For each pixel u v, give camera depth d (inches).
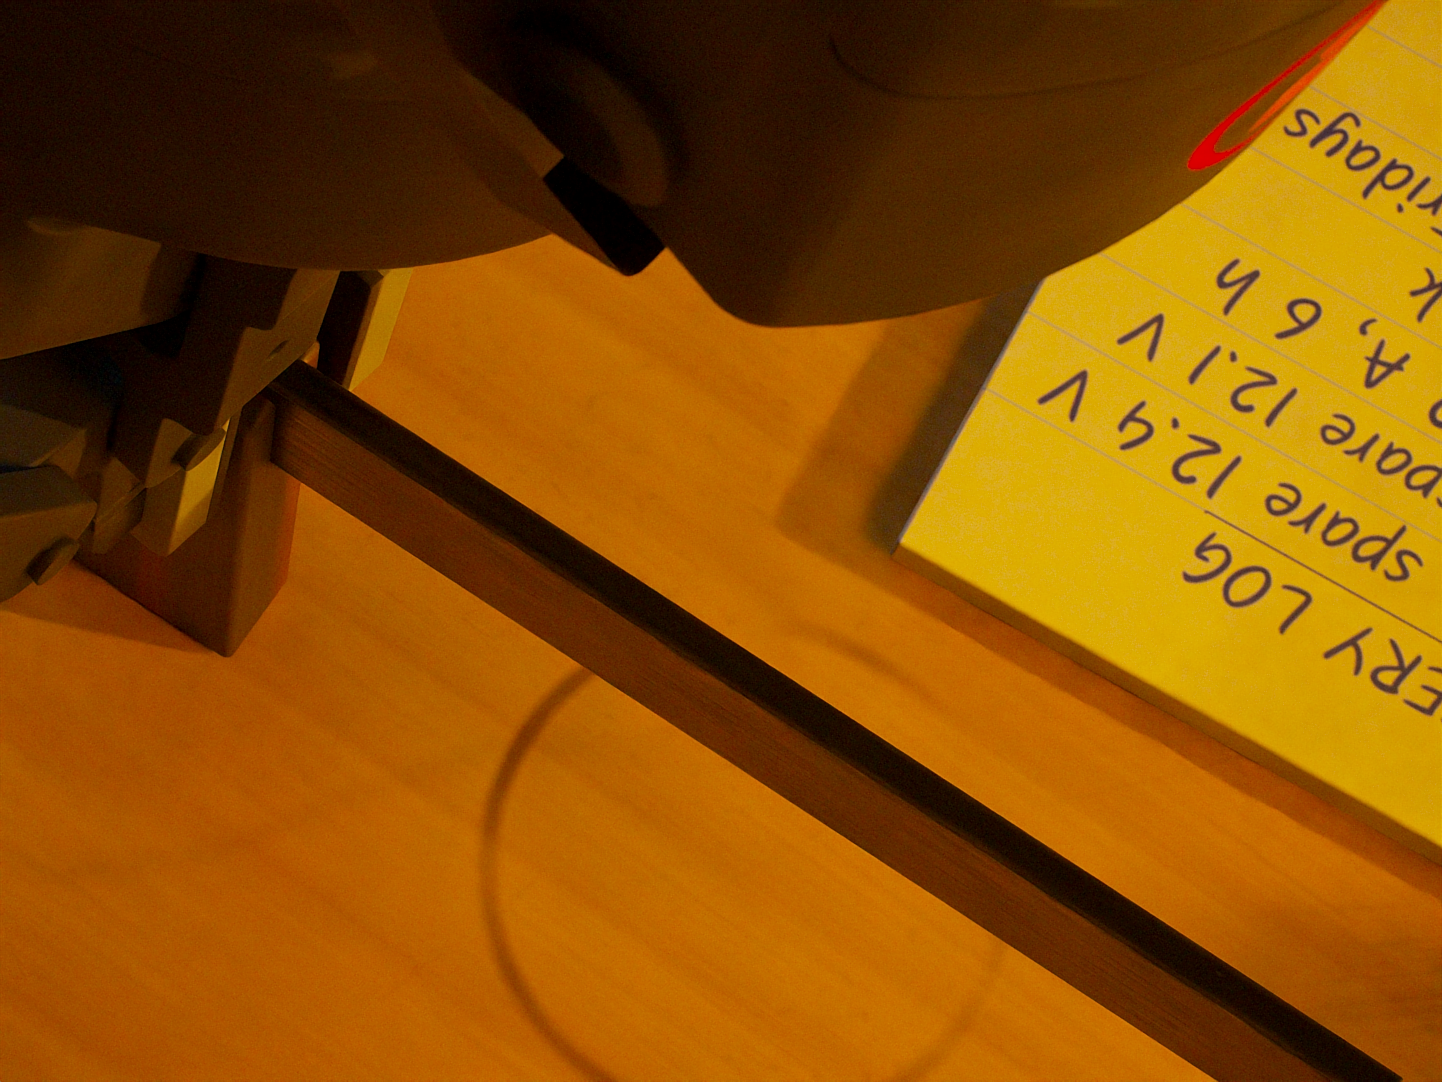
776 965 17.26
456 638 17.52
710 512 17.89
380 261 9.99
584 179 8.47
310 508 17.62
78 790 17.06
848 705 17.69
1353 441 18.21
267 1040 16.83
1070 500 17.91
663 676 14.61
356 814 17.20
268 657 17.37
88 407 13.01
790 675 17.70
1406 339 18.42
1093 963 14.56
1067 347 18.15
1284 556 17.98
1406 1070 17.53
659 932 17.23
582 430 17.93
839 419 18.13
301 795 17.19
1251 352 18.28
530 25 7.65
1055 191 7.55
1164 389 18.15
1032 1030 17.34
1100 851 17.65
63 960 16.81
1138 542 17.89
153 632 17.33
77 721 17.15
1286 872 17.74
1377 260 18.53
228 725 17.25
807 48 6.93
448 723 17.39
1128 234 8.28
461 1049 16.94
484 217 9.84
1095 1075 17.31
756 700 14.26
